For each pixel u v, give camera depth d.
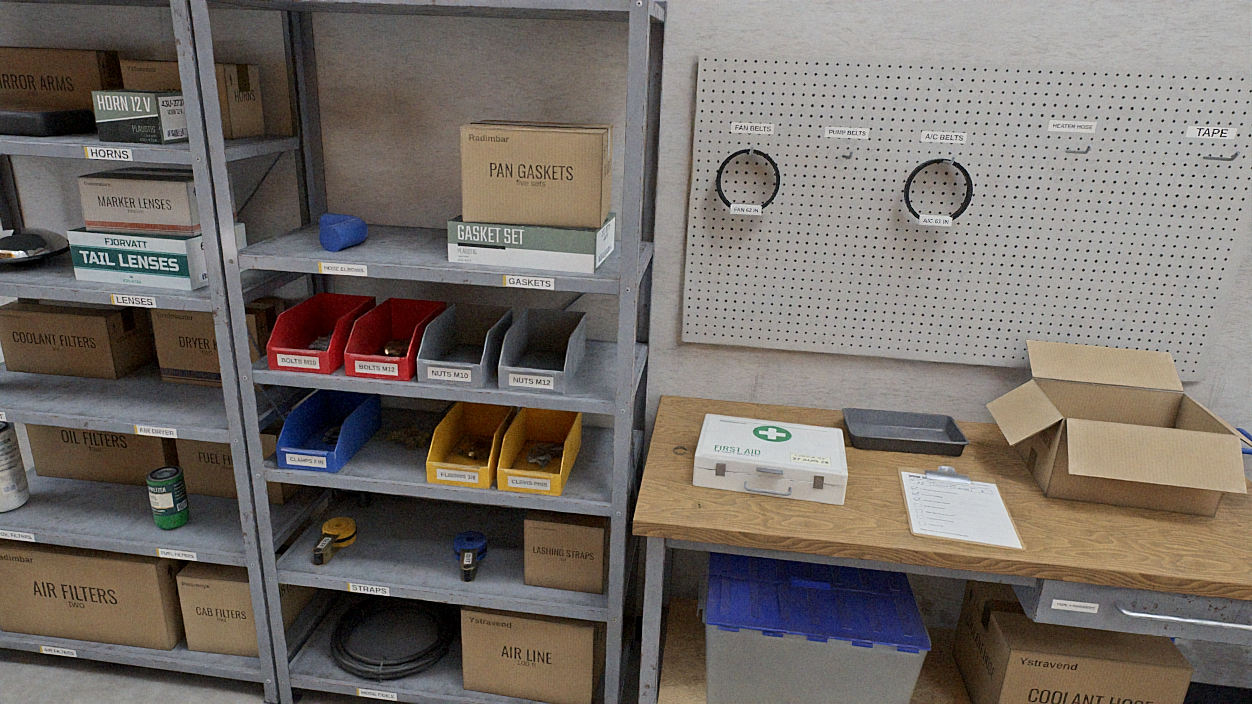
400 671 2.322
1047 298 2.122
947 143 2.032
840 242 2.148
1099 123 1.971
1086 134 1.982
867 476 1.948
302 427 2.232
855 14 1.990
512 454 2.172
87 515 2.380
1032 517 1.794
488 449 2.222
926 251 2.125
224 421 2.151
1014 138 2.007
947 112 2.009
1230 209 1.993
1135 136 1.969
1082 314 2.123
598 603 2.142
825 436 1.964
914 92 2.005
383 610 2.619
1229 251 2.024
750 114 2.074
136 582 2.347
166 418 2.155
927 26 1.977
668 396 2.371
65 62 2.157
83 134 2.101
